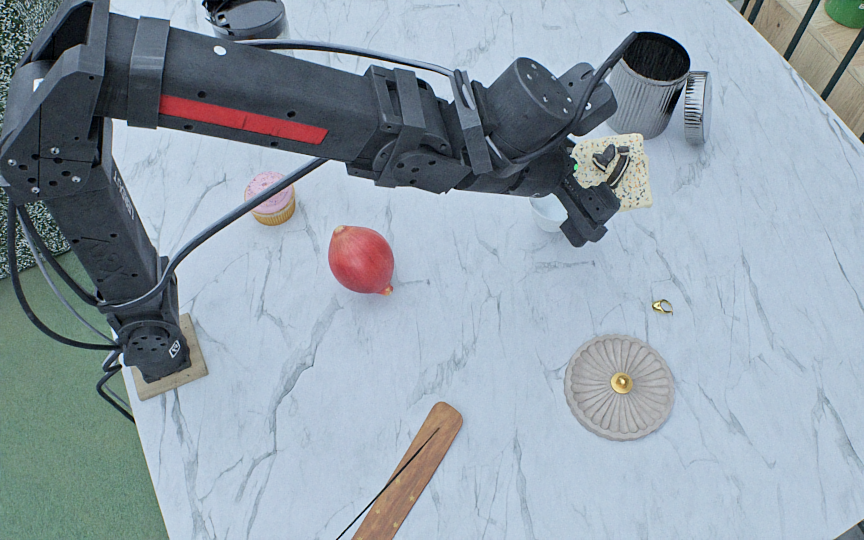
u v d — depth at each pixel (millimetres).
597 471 695
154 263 603
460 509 677
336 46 521
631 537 662
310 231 833
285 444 708
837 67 1081
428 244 825
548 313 782
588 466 698
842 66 1069
